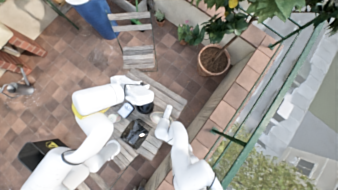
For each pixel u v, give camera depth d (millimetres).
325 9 490
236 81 1207
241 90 1195
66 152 329
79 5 1161
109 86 364
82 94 302
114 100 366
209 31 840
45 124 1666
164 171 1273
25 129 1652
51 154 311
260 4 349
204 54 1490
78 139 1640
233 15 802
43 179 294
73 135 1648
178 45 1848
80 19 1907
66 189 334
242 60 1538
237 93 1190
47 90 1736
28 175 1563
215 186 368
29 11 1595
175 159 482
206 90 1750
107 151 779
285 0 310
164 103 994
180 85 1760
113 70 1786
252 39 1276
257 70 1226
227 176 619
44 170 298
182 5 1478
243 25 776
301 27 937
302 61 714
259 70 1226
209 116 1173
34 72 1776
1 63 1410
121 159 1169
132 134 664
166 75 1779
